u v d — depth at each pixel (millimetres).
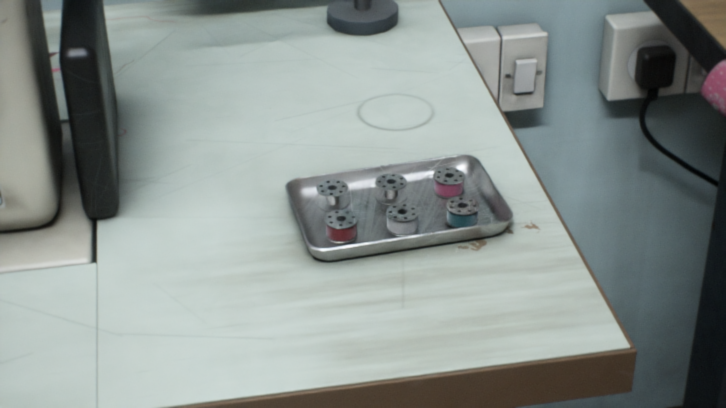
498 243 778
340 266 760
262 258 768
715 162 1413
